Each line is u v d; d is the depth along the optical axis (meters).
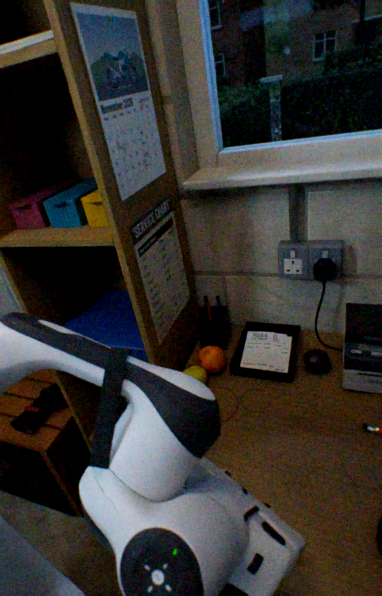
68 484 1.338
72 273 1.080
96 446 0.359
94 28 0.590
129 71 0.690
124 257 0.717
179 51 0.845
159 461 0.350
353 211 0.813
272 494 0.644
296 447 0.713
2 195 0.846
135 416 0.365
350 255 0.868
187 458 0.360
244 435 0.757
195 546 0.292
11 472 1.623
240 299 1.054
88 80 0.589
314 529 0.585
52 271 1.005
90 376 0.363
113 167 0.659
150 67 0.767
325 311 0.973
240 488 0.481
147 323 0.814
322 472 0.662
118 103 0.662
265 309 1.040
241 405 0.825
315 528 0.586
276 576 0.387
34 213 0.831
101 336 0.952
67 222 0.808
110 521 0.333
